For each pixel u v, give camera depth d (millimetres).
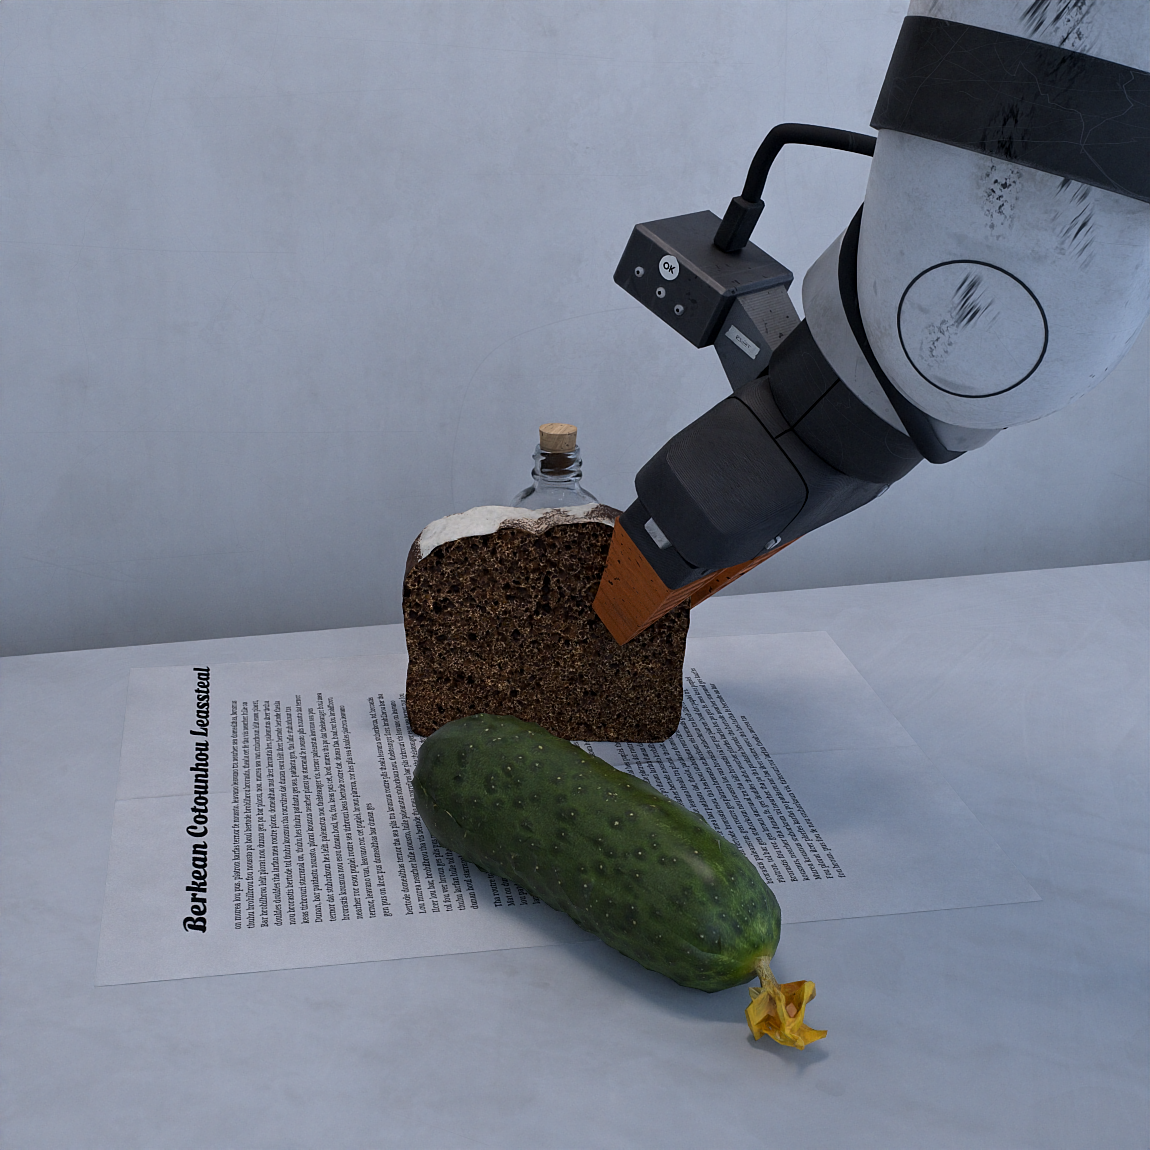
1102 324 391
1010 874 540
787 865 540
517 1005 468
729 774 595
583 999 471
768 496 494
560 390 764
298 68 674
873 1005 473
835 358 475
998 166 375
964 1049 457
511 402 759
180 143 671
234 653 674
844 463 501
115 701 631
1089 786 597
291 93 677
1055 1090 442
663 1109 430
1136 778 604
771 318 528
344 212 702
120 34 648
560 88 710
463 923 503
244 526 743
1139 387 864
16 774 577
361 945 491
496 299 738
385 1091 432
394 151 699
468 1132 419
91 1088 429
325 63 676
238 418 723
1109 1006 477
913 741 624
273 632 767
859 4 737
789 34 732
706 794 581
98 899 509
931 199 387
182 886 516
